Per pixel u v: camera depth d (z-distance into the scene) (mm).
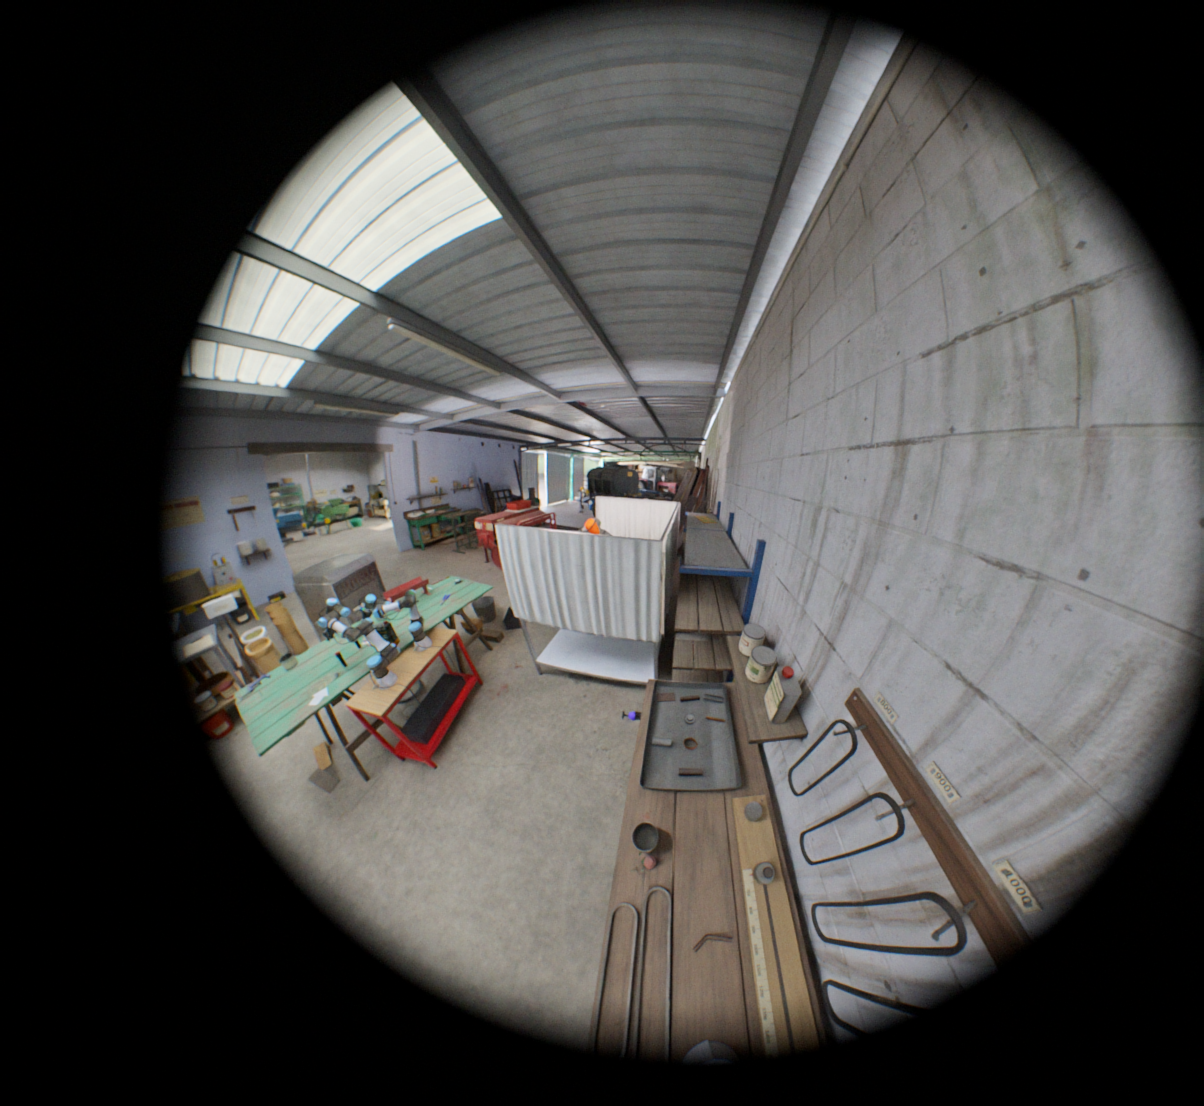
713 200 517
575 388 2986
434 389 1756
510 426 4734
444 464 4050
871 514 456
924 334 253
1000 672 135
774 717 555
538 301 1113
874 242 278
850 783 301
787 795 492
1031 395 110
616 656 1870
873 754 285
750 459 1624
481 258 583
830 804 319
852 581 502
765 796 517
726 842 375
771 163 313
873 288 340
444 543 3289
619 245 770
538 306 1149
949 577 248
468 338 1234
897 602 351
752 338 1617
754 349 1556
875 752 270
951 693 193
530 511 4321
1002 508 169
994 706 126
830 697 480
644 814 452
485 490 5646
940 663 230
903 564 351
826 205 376
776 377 1104
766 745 753
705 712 916
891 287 289
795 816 409
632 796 508
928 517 301
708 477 5278
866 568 457
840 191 289
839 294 477
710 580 1811
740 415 2051
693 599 1500
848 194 269
